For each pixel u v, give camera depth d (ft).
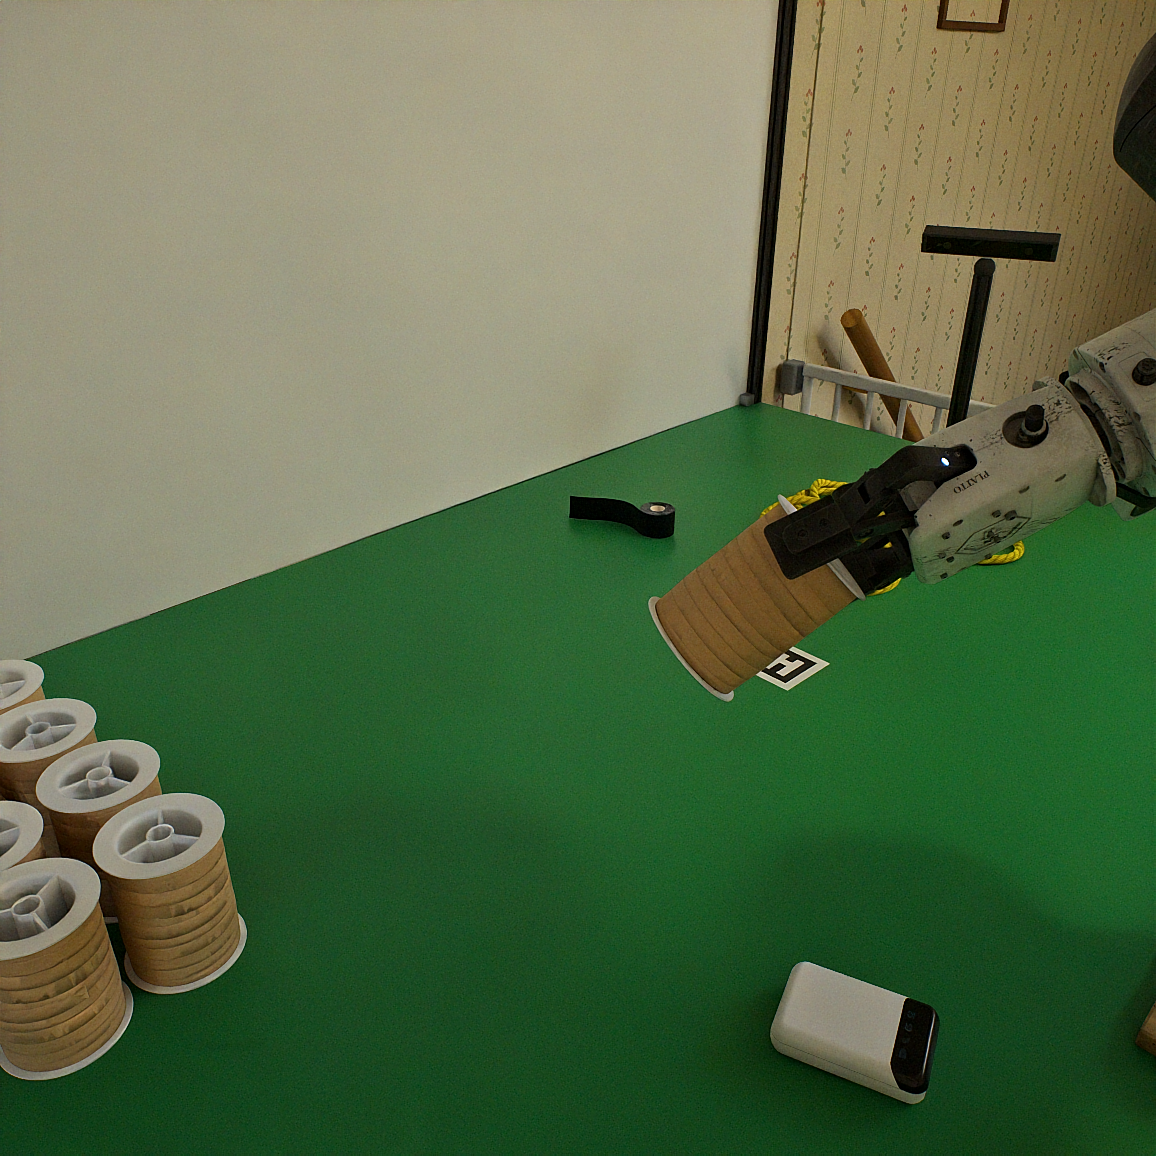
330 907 2.268
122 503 3.264
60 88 2.759
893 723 2.911
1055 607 3.538
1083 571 3.790
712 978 2.097
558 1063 1.918
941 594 3.620
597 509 4.168
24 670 2.556
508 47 3.763
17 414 2.949
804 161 5.698
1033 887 2.334
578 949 2.164
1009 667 3.184
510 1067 1.910
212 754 2.766
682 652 1.832
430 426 4.084
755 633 1.799
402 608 3.509
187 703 2.985
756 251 5.284
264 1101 1.845
